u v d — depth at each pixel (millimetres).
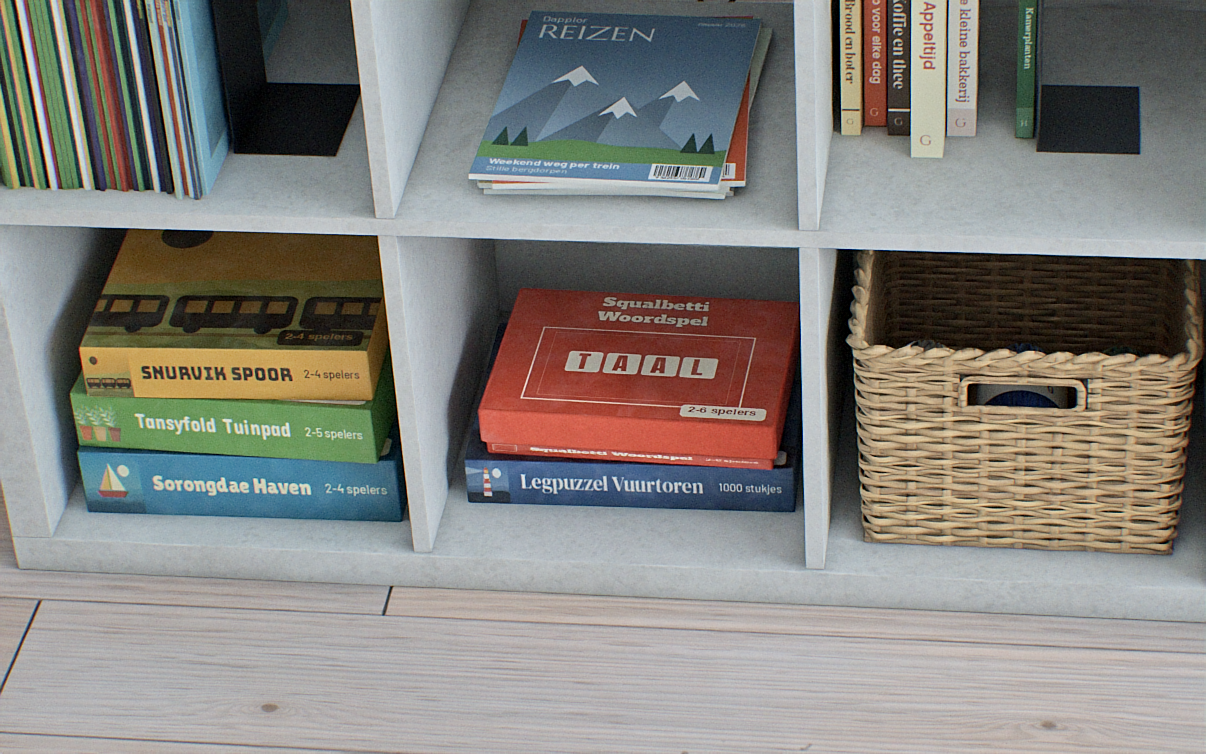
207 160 2586
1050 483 2656
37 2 2508
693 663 2665
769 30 2752
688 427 2723
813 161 2459
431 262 2706
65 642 2734
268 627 2736
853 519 2756
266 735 2619
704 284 3012
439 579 2761
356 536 2775
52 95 2559
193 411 2745
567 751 2582
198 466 2777
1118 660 2639
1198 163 2550
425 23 2645
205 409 2742
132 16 2504
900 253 2894
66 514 2825
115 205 2587
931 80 2535
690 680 2647
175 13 2493
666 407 2740
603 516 2779
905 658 2656
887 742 2570
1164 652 2644
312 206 2569
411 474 2701
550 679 2658
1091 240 2465
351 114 2687
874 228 2495
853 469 2817
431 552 2750
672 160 2550
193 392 2735
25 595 2792
